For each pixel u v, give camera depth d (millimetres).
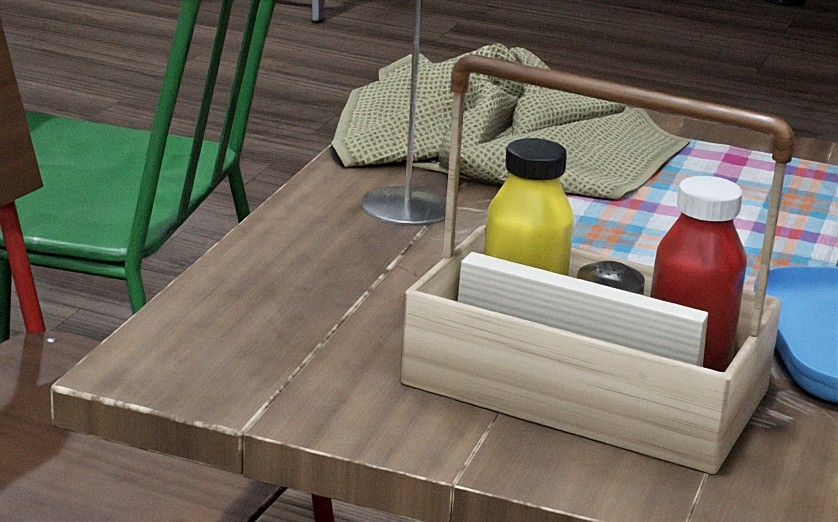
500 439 1065
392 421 1078
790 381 1153
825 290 1265
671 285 1074
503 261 1097
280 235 1323
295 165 3397
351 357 1151
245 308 1208
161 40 4059
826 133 3722
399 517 2293
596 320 1066
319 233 1331
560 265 1126
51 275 2896
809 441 1083
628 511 999
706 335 1080
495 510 1011
